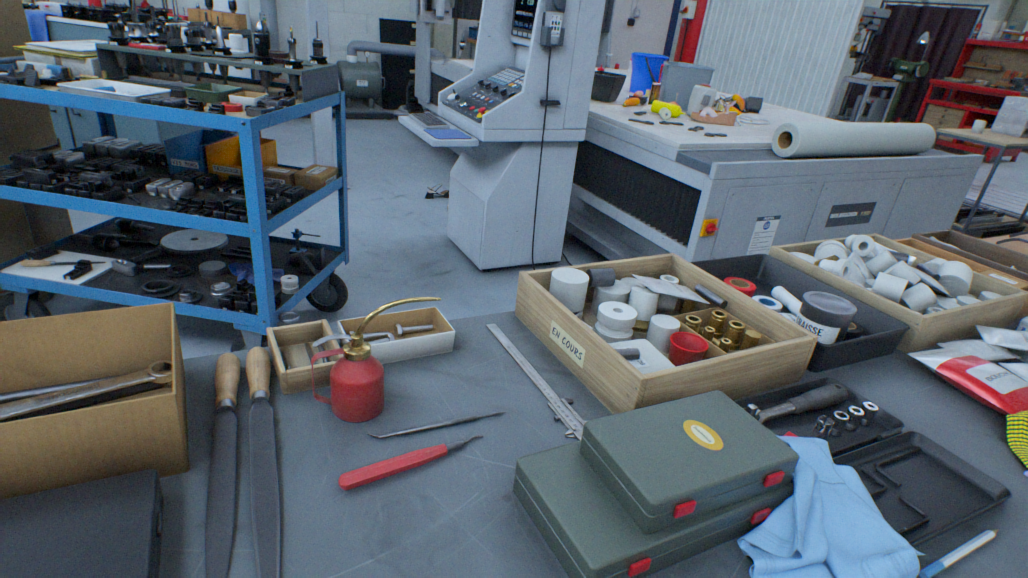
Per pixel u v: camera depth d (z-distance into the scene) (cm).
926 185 328.2
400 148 542.5
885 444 74.5
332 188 228.7
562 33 262.4
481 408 74.9
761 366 81.2
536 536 57.8
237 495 58.7
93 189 186.5
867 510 61.6
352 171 461.2
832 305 93.3
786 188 277.2
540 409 75.9
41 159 203.4
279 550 52.9
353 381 67.5
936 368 91.6
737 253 282.6
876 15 908.7
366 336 84.8
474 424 71.9
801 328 86.4
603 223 358.9
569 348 83.6
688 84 370.5
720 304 97.0
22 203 229.5
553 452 62.3
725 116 339.7
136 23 208.4
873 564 53.6
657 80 428.2
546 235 321.6
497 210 300.7
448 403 75.1
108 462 56.3
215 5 521.4
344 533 55.9
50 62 204.3
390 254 326.3
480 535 57.3
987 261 129.7
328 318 258.1
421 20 535.4
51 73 196.9
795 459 59.4
